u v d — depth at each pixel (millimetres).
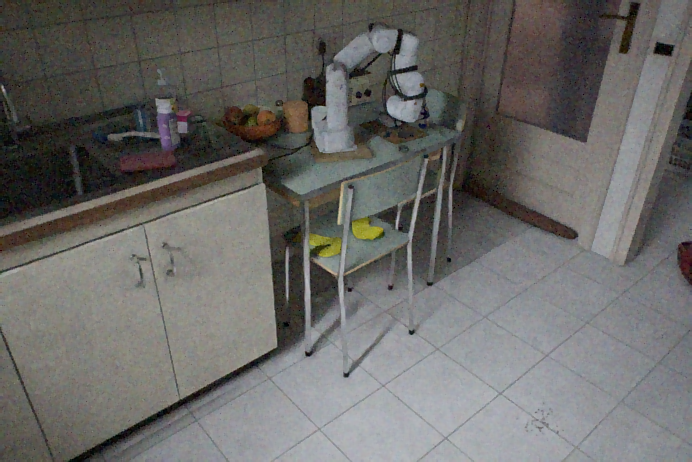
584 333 2359
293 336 2334
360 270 2731
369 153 2029
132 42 1904
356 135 2171
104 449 1867
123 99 1962
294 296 2557
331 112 1995
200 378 1934
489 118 3184
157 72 2002
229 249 1785
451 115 2458
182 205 1629
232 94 2235
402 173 1873
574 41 2682
